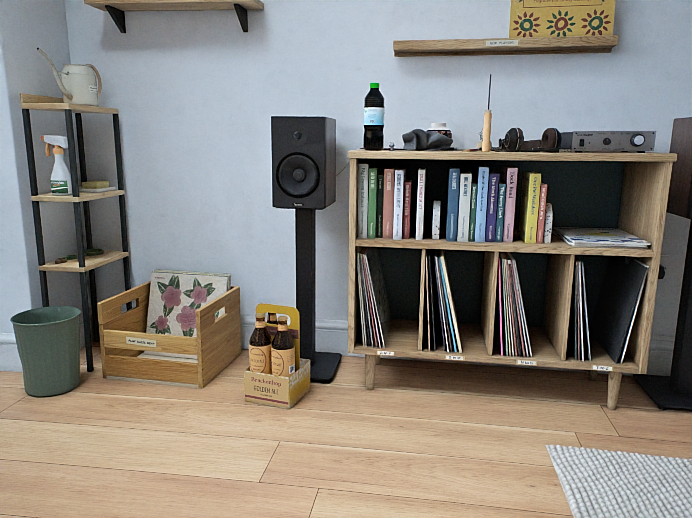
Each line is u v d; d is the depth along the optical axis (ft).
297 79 6.792
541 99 6.431
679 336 6.171
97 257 7.060
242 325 7.463
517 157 5.463
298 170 6.127
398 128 6.726
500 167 6.602
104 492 4.502
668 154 5.264
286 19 6.677
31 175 6.389
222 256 7.378
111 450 5.094
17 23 6.280
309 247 6.509
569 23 6.101
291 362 5.860
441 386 6.454
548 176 6.543
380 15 6.513
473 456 5.044
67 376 6.188
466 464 4.919
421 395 6.221
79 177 7.419
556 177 6.532
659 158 5.281
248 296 7.433
